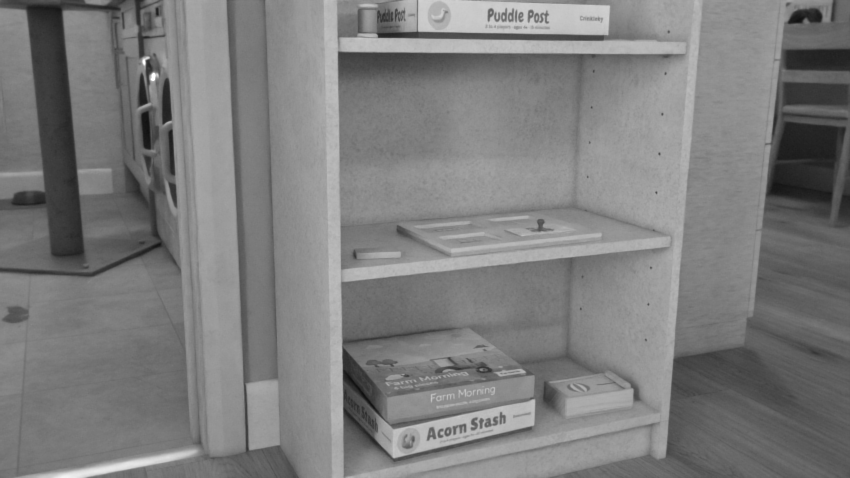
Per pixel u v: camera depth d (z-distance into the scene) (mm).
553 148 1532
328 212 1079
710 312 1903
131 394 1668
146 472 1361
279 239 1329
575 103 1531
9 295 2338
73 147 2703
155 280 2499
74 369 1798
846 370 1829
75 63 3856
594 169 1508
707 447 1462
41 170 3891
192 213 1324
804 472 1380
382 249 1185
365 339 1455
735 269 1907
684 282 1852
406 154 1413
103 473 1357
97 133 3956
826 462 1415
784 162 3705
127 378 1750
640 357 1432
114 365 1822
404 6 1123
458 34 1127
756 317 2191
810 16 3653
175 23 1298
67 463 1390
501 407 1279
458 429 1250
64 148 2670
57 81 2622
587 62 1501
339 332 1121
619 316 1477
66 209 2708
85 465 1374
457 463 1246
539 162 1526
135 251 2800
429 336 1452
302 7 1102
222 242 1336
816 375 1798
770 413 1604
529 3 1159
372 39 1061
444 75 1412
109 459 1404
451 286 1504
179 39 1284
